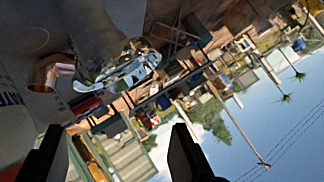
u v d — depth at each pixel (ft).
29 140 0.590
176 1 7.040
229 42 23.615
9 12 0.581
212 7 9.690
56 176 0.310
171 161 0.408
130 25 1.051
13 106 0.591
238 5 11.239
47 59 0.829
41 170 0.267
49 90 0.875
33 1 0.594
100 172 19.802
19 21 0.628
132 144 21.254
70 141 12.991
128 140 21.378
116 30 0.580
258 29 11.225
